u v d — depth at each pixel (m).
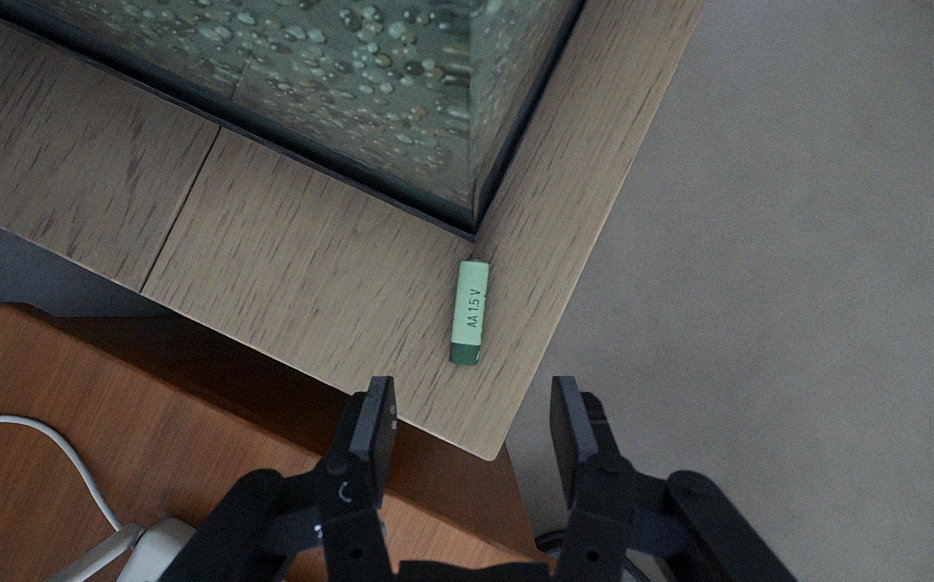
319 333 0.250
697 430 0.933
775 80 0.955
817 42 0.956
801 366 0.934
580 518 0.106
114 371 0.331
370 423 0.144
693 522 0.111
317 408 0.462
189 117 0.255
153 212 0.253
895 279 0.937
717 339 0.938
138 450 0.329
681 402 0.935
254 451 0.328
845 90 0.952
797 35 0.957
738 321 0.939
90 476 0.324
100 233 0.253
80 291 0.508
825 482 0.925
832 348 0.934
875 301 0.936
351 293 0.250
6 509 0.329
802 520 0.923
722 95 0.956
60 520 0.328
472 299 0.235
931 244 0.938
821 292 0.938
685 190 0.950
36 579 0.327
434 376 0.248
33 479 0.329
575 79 0.252
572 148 0.251
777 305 0.939
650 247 0.947
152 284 0.252
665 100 0.957
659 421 0.934
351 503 0.117
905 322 0.934
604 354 0.941
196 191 0.253
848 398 0.930
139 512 0.327
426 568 0.104
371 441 0.137
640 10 0.253
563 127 0.251
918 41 0.953
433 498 0.380
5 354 0.333
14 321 0.334
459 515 0.338
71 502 0.328
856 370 0.932
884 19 0.956
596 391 0.939
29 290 0.450
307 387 0.513
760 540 0.107
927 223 0.940
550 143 0.251
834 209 0.944
